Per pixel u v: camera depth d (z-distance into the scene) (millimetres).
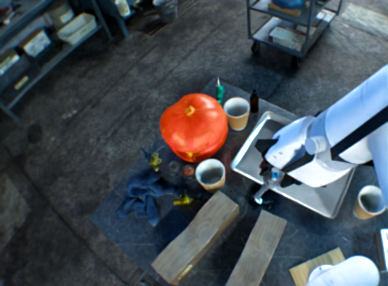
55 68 2712
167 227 917
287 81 2414
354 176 992
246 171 1018
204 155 968
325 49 2638
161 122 929
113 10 2536
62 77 2616
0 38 1742
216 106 965
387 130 207
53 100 2443
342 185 975
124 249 877
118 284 1572
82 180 1967
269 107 1173
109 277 1594
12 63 2263
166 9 2803
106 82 2517
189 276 830
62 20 2517
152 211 924
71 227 1770
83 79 2568
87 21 2716
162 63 2609
